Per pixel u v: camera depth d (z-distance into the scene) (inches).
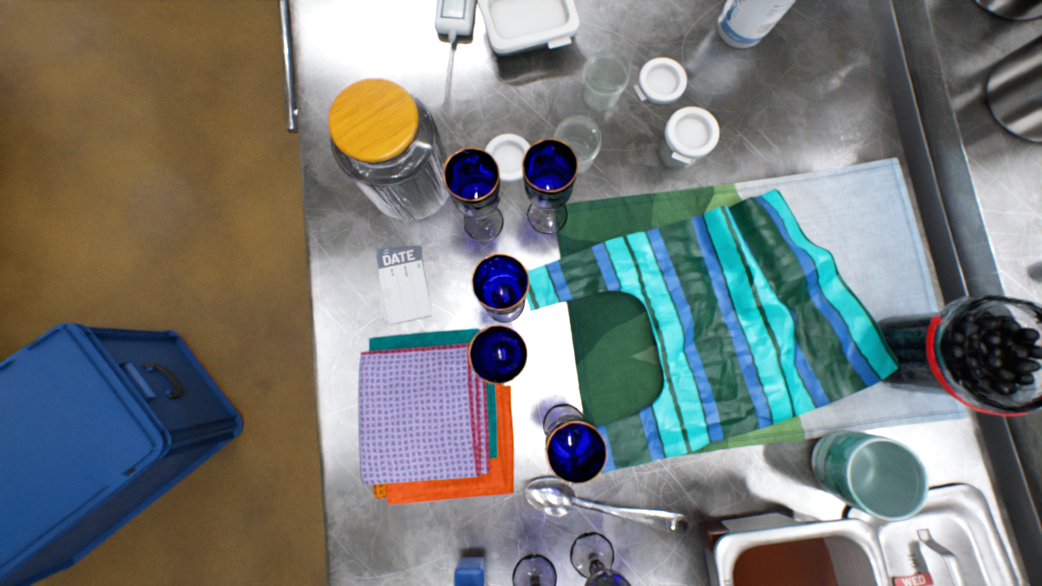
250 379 54.74
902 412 22.21
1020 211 21.69
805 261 22.26
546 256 23.12
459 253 23.09
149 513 52.52
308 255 23.01
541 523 21.31
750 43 24.42
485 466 20.75
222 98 59.77
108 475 41.21
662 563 21.13
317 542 52.26
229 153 58.72
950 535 21.33
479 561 20.10
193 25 61.15
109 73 60.01
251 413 54.19
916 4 23.61
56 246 56.73
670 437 21.59
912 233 23.50
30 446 41.50
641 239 23.16
